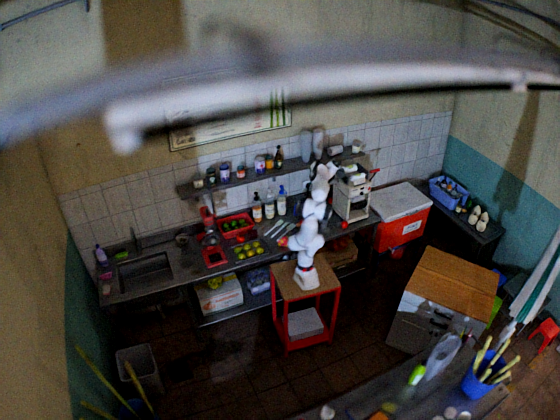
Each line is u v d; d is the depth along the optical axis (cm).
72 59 190.8
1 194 130.9
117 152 243.3
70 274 226.3
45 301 158.8
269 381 281.5
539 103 256.3
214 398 266.5
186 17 211.4
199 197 295.8
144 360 267.2
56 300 177.9
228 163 290.3
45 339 139.8
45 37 171.9
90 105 30.9
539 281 148.0
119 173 252.8
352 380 279.1
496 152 328.7
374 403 185.4
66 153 223.9
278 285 262.2
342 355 301.2
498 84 93.0
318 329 299.1
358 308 345.2
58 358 147.1
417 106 344.3
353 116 317.7
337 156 315.6
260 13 231.1
